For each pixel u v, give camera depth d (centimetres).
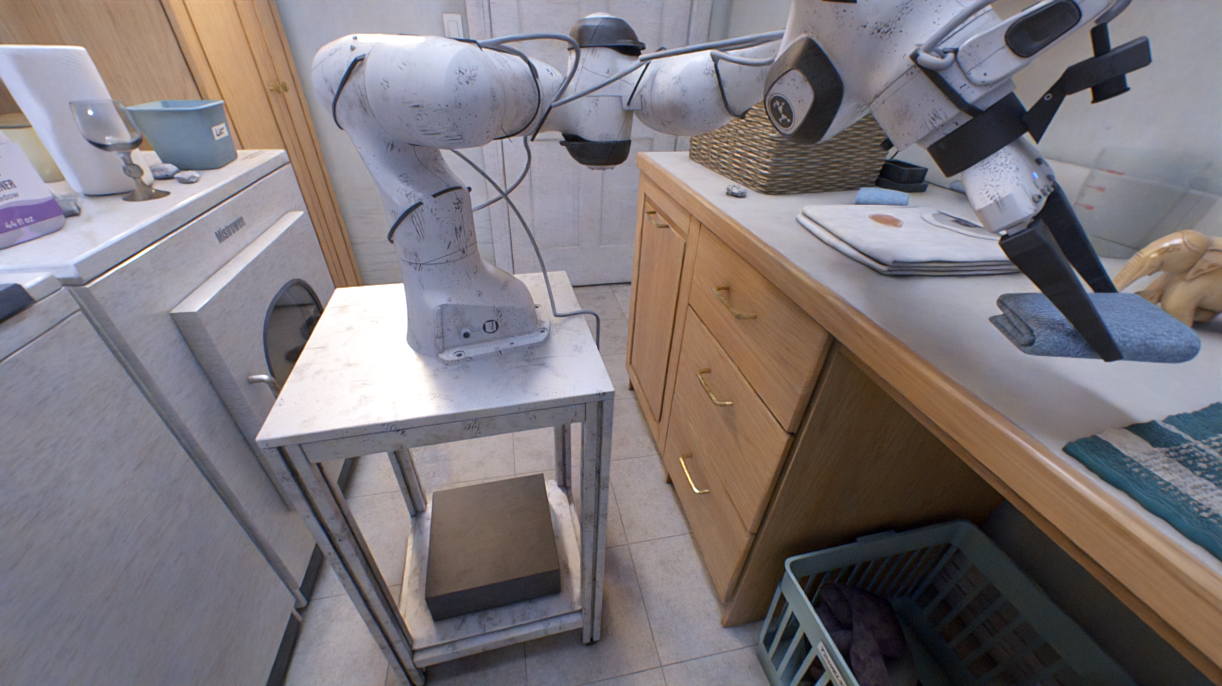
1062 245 36.9
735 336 83.5
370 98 47.5
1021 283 61.5
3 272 55.0
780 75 39.8
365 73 46.6
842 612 85.6
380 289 81.5
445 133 46.6
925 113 32.3
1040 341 32.6
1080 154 80.7
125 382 62.2
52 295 53.5
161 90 114.4
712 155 112.6
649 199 128.5
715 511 100.4
